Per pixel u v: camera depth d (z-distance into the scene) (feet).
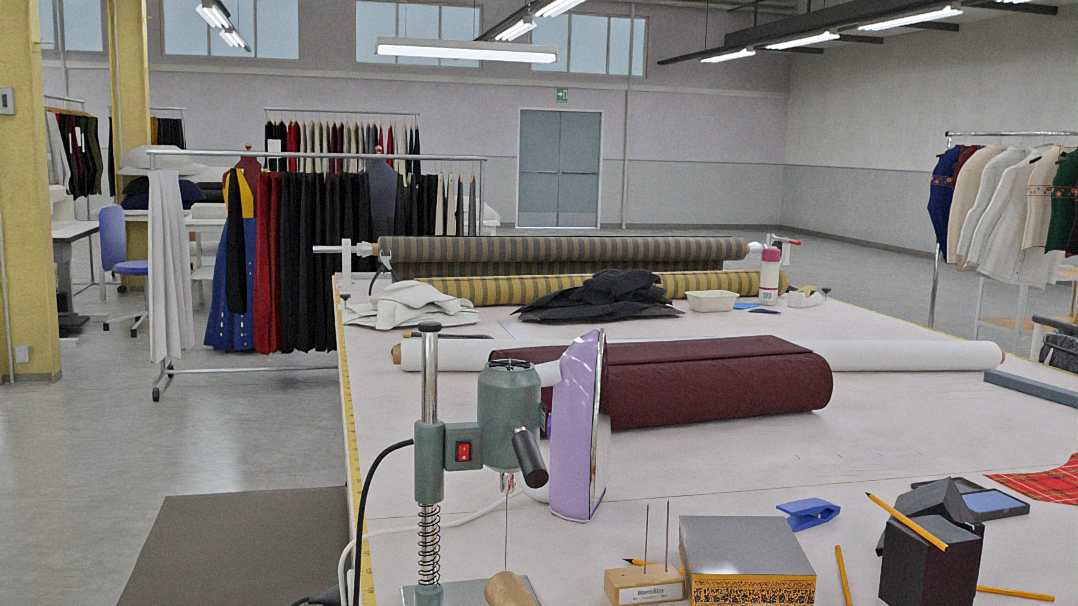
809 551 3.893
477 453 3.191
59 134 21.025
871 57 45.991
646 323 8.981
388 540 3.892
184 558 9.771
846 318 9.572
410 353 6.688
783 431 5.589
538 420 3.209
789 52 53.103
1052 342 7.861
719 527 3.696
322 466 12.777
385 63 48.401
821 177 50.944
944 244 17.166
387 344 7.711
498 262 11.307
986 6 33.182
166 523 10.649
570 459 4.122
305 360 18.955
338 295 10.101
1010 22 36.450
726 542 3.539
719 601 3.269
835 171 49.524
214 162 46.887
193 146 46.481
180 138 29.713
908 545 3.314
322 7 46.825
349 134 24.329
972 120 38.822
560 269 11.545
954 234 16.057
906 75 43.228
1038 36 35.001
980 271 15.104
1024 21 35.698
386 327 8.179
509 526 4.076
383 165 20.480
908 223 43.342
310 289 16.375
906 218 43.486
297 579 9.396
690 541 3.554
